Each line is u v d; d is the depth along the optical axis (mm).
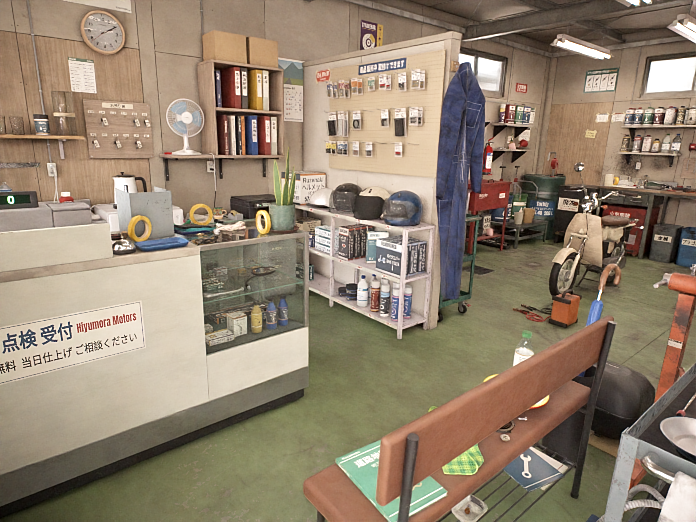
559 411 1536
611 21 5216
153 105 3286
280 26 3784
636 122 5638
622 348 3045
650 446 820
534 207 6458
